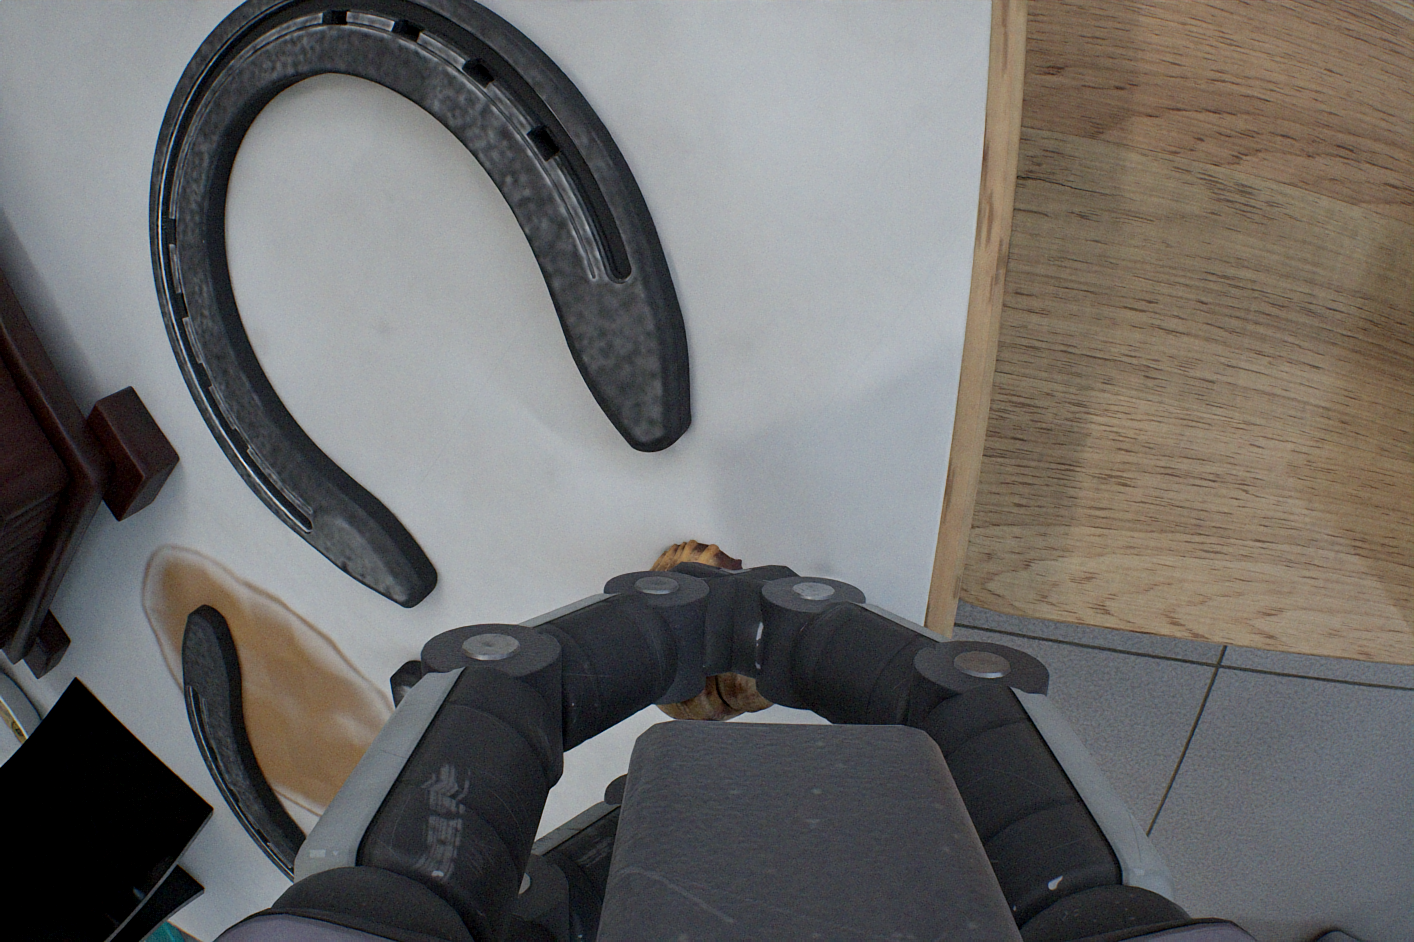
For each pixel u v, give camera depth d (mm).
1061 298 412
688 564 148
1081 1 354
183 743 287
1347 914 988
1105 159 380
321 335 192
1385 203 336
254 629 241
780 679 132
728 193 153
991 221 142
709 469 175
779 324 160
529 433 185
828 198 148
